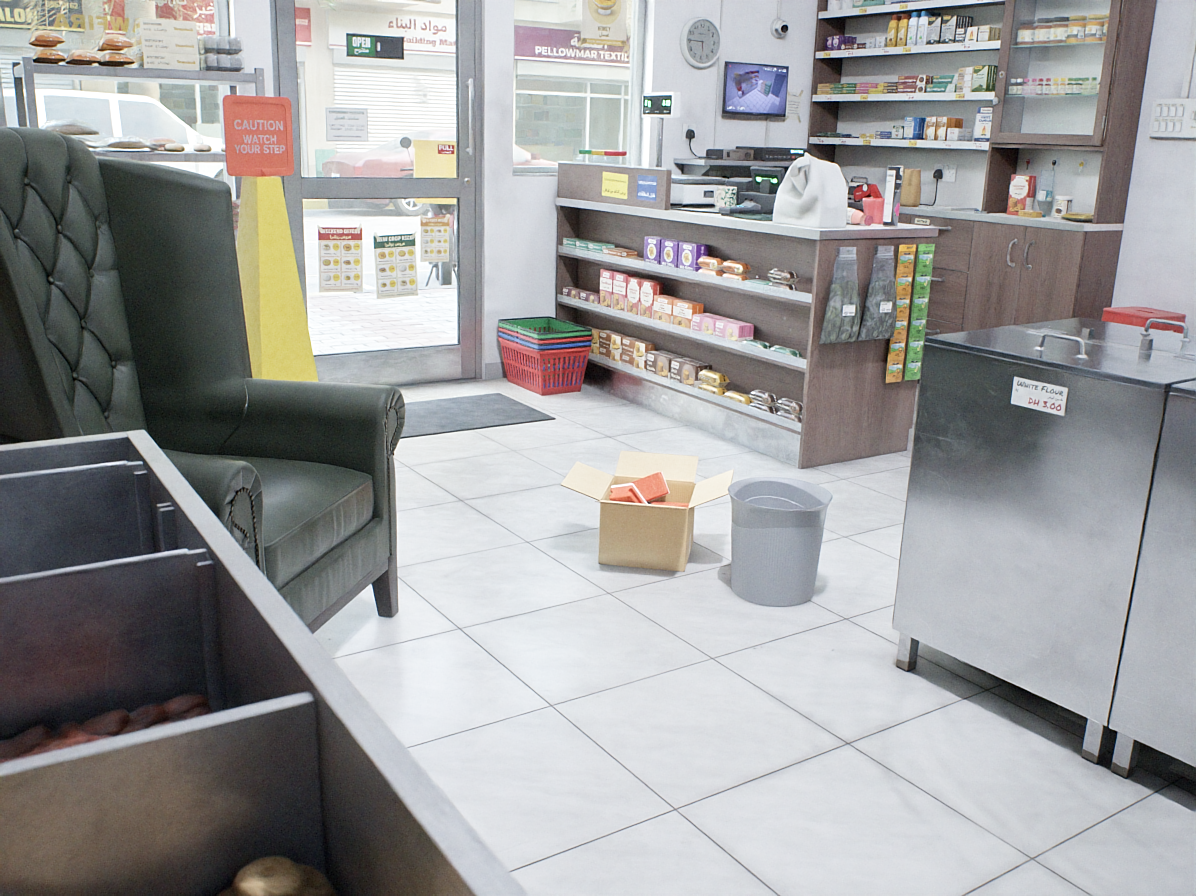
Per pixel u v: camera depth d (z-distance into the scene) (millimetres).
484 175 5254
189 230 2616
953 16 5298
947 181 5685
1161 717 2074
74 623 788
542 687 2471
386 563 2724
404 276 5218
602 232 5361
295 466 2524
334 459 2643
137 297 2630
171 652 833
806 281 4188
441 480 3917
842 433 4249
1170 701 2055
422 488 3823
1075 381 2121
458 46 5064
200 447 2666
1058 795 2108
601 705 2400
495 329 5494
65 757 561
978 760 2223
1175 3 4569
